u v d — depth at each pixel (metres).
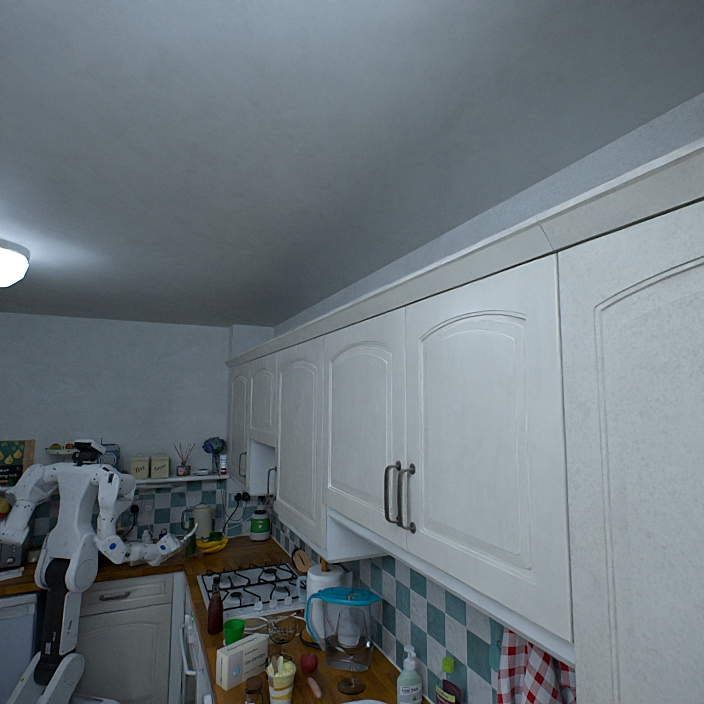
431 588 1.501
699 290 0.526
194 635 2.086
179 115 0.909
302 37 0.712
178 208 1.350
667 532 0.545
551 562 0.693
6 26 0.695
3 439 2.919
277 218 1.419
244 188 1.220
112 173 1.144
